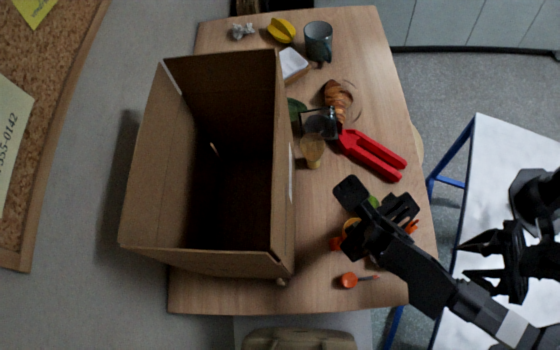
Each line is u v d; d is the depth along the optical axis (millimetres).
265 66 479
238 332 877
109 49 515
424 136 1572
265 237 703
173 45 821
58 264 359
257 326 880
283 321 879
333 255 669
